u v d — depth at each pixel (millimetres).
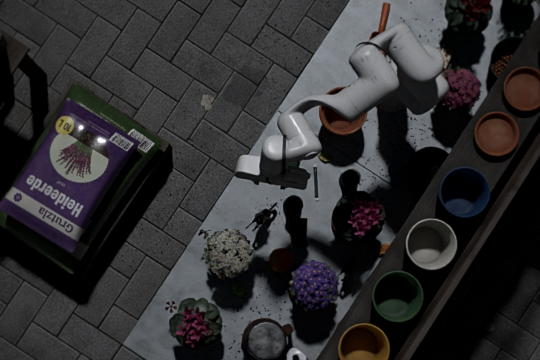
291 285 3324
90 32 4368
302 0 4405
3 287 4295
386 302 3132
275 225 3483
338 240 3487
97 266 4311
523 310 4358
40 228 4006
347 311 3144
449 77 3359
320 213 3490
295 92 3512
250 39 4387
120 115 4159
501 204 3017
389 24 3535
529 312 4357
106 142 4015
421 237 3147
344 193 3497
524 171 3024
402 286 3137
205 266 3468
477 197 3131
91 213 4019
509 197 3019
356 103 2892
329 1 4407
